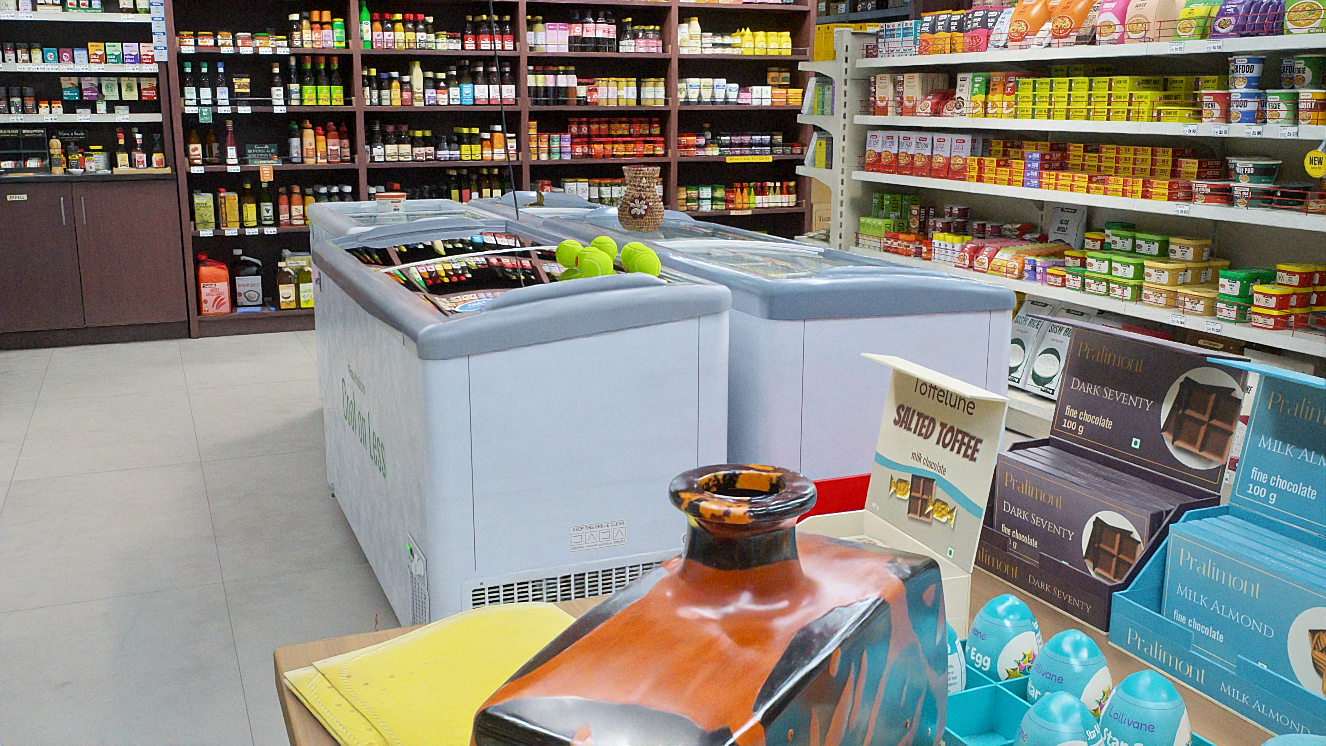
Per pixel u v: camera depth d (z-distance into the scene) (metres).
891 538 0.894
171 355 6.159
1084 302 4.341
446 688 0.729
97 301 6.351
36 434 4.709
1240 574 0.757
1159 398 0.900
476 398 2.408
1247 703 0.713
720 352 2.593
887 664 0.515
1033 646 0.712
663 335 2.533
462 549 2.461
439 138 6.975
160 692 2.662
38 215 6.168
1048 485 0.920
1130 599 0.813
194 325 6.565
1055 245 4.877
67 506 3.878
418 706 0.710
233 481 4.130
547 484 2.502
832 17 9.792
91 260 6.301
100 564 3.394
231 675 2.741
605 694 0.439
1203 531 0.794
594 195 7.309
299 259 6.813
